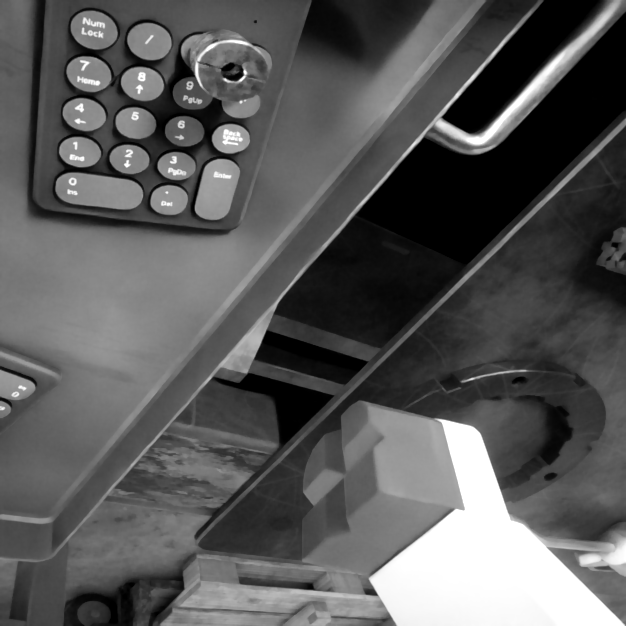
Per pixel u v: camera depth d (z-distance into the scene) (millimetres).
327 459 77
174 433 408
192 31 243
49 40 235
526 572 58
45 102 250
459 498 64
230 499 460
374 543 68
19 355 333
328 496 72
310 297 1138
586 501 570
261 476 442
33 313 324
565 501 561
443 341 395
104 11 232
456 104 808
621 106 784
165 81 253
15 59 249
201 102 259
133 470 421
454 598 62
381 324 1220
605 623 56
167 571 2184
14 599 614
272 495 457
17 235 296
